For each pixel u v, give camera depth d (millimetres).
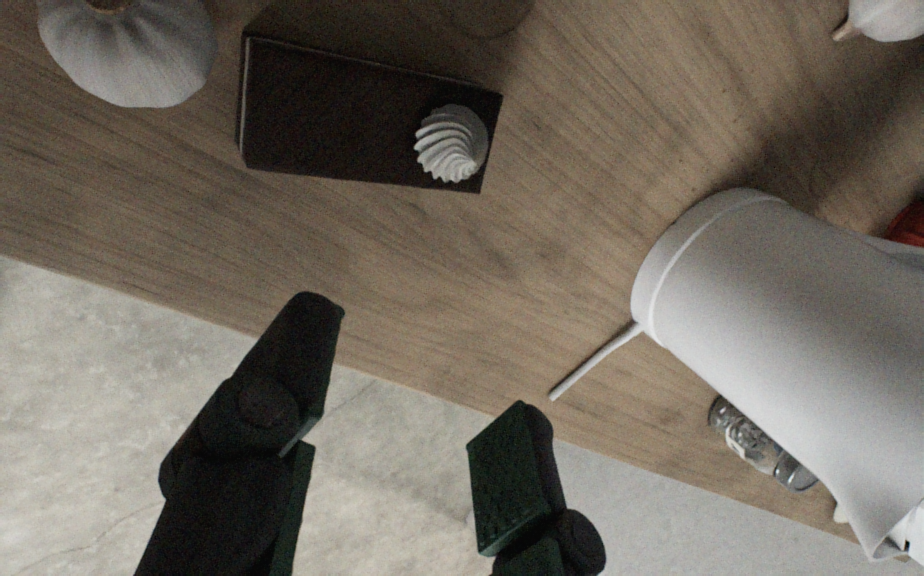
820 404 332
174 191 287
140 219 286
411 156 286
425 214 352
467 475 1910
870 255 373
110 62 212
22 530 1329
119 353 1230
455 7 304
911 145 534
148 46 213
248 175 298
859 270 359
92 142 263
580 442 533
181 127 275
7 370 1156
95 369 1224
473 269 387
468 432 1815
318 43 283
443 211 357
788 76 430
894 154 530
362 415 1596
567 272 426
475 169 287
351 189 325
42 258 276
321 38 283
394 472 1755
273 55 240
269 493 95
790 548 1305
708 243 422
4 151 253
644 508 1576
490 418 1830
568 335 459
